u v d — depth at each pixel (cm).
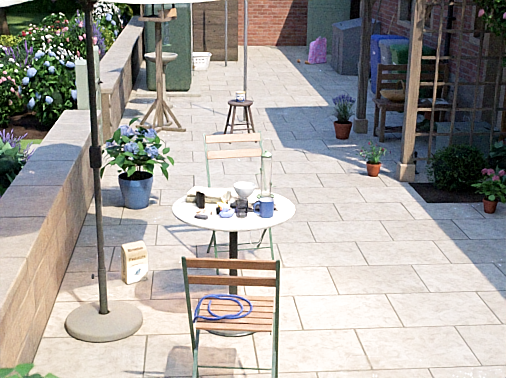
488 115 873.6
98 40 1117.9
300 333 440.1
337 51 1364.8
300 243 573.9
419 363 410.0
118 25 1446.9
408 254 556.3
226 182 718.9
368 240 581.6
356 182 725.6
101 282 435.5
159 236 583.0
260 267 320.9
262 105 1070.5
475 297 489.3
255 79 1279.5
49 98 852.2
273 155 814.8
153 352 417.0
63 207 512.4
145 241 573.1
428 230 604.3
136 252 497.0
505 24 649.1
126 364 404.6
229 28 1454.1
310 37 1572.1
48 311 451.9
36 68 875.1
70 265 527.9
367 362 410.5
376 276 518.0
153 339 430.9
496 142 702.7
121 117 978.1
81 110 719.0
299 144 862.1
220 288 496.2
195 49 1460.9
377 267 532.7
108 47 1290.1
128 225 605.2
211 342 428.6
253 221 407.9
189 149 833.3
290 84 1238.2
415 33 686.2
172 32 1102.2
